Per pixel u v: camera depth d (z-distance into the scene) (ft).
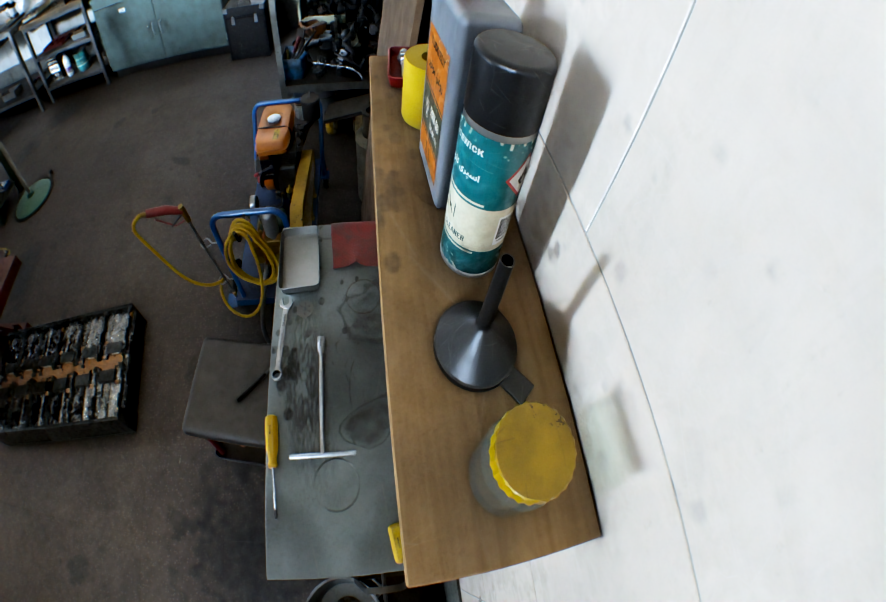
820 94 0.292
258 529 3.892
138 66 9.010
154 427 4.267
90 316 4.418
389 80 1.785
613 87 0.758
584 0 0.808
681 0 0.506
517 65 0.714
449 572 0.787
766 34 0.355
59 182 6.412
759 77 0.387
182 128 7.620
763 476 0.407
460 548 0.819
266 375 3.600
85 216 5.973
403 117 1.668
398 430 0.960
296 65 6.867
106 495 3.626
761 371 0.430
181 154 7.130
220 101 8.269
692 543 0.542
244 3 8.475
